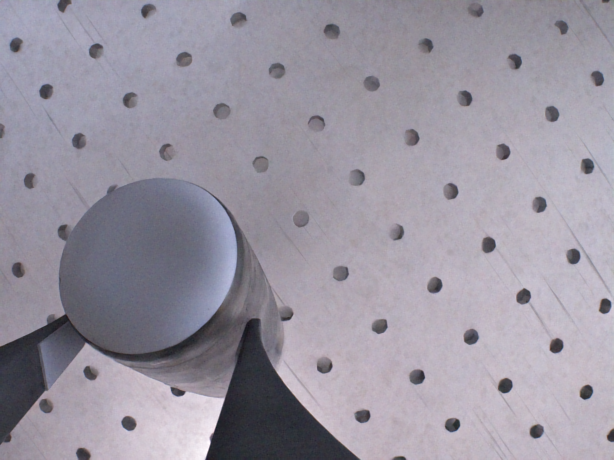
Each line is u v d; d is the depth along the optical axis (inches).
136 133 13.99
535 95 13.90
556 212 13.94
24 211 14.04
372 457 14.05
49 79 13.99
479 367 14.00
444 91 13.92
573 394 13.99
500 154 14.40
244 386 4.64
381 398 14.03
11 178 14.04
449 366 14.01
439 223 13.96
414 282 13.99
